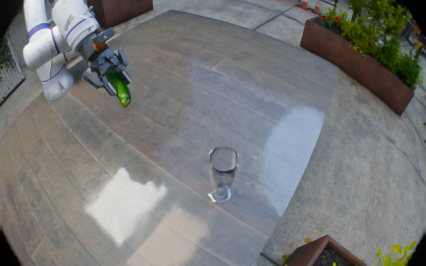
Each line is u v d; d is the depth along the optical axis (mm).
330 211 1339
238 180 638
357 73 2245
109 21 2943
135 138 720
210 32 1194
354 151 1659
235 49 1074
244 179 640
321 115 808
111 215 551
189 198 600
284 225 1299
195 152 693
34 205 524
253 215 571
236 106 819
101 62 466
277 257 1164
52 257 427
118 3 2833
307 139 734
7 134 708
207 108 809
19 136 704
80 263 441
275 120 783
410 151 1654
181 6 3568
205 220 562
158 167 657
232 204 592
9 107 1967
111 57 488
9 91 2098
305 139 733
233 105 822
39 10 398
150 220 553
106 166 649
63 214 528
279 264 1133
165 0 3884
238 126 761
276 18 3330
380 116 1958
